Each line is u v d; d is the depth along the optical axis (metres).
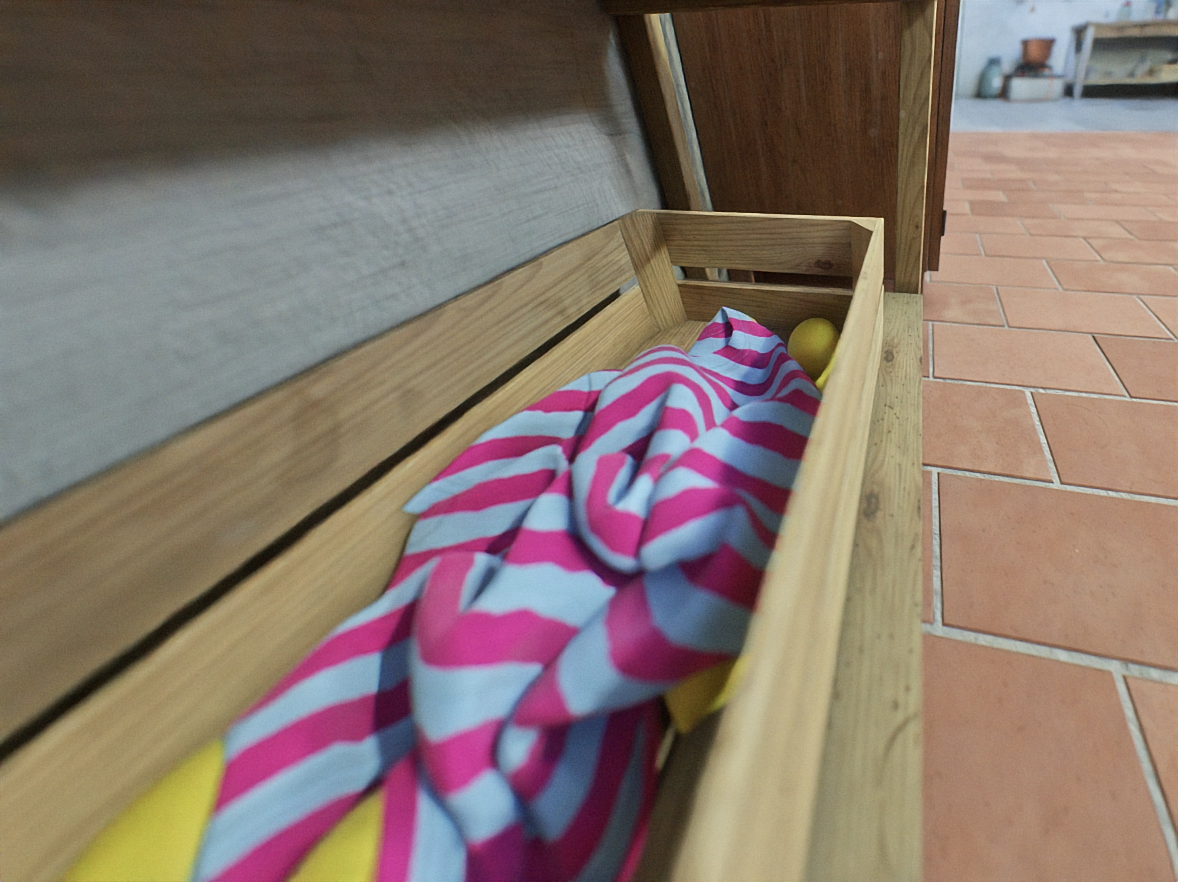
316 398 0.202
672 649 0.150
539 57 0.369
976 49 4.978
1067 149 2.005
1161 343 0.615
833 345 0.371
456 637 0.156
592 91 0.430
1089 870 0.216
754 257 0.427
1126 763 0.248
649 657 0.149
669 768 0.175
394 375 0.232
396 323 0.275
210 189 0.200
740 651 0.157
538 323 0.320
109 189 0.175
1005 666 0.290
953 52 0.516
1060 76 4.411
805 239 0.406
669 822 0.162
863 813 0.169
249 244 0.213
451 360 0.261
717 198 0.678
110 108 0.174
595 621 0.177
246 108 0.210
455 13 0.301
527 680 0.172
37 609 0.139
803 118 0.589
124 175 0.178
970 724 0.264
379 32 0.259
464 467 0.261
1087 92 4.998
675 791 0.169
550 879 0.147
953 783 0.243
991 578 0.340
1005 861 0.219
